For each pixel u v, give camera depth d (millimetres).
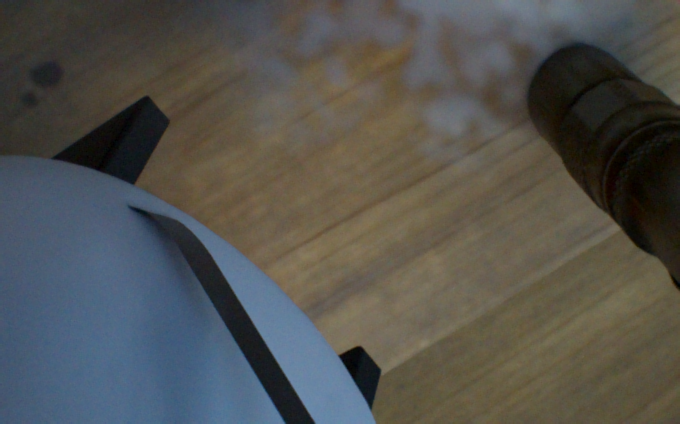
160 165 355
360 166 364
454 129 365
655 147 299
